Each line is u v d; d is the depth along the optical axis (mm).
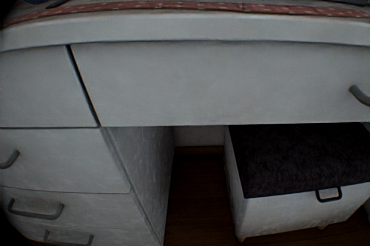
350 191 504
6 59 204
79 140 293
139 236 534
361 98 241
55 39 182
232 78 243
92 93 244
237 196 543
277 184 434
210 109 271
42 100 244
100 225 484
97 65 222
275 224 575
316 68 241
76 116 264
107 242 564
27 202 412
